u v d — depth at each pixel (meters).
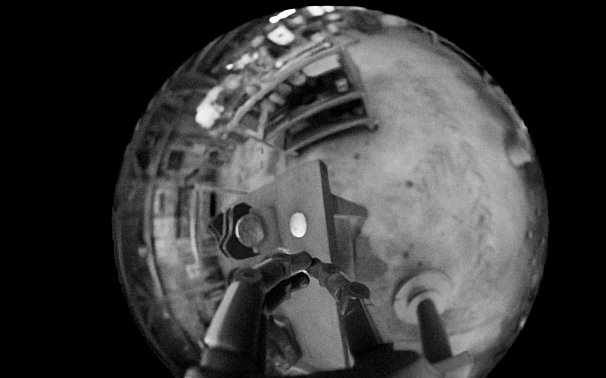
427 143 0.735
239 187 1.909
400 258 0.901
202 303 1.948
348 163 1.051
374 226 0.986
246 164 1.812
